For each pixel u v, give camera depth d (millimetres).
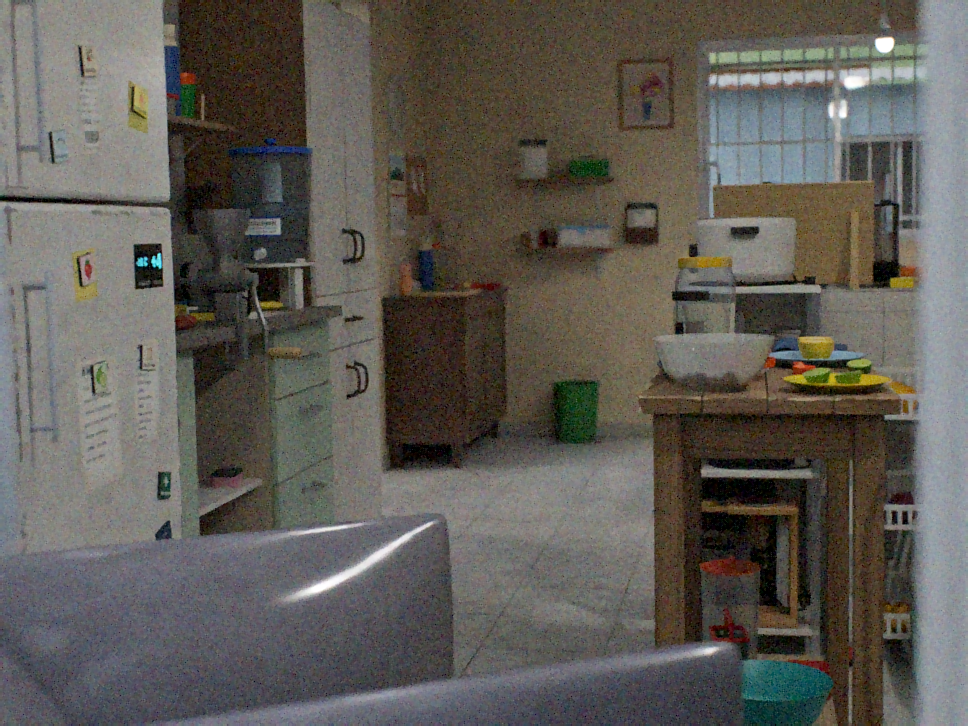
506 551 4894
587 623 3974
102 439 2244
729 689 1229
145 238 2406
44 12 2065
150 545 1674
